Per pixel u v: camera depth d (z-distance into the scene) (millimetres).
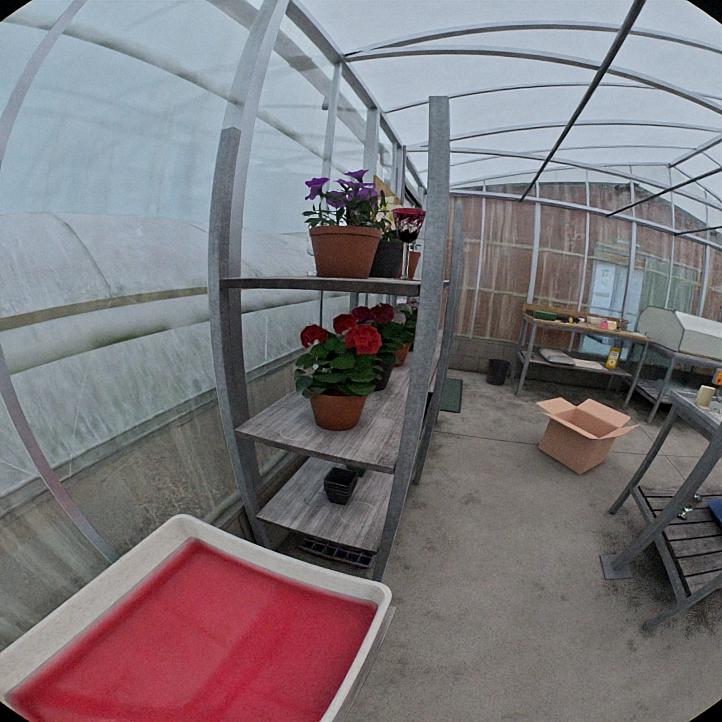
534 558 950
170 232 3025
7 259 1175
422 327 448
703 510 716
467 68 828
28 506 835
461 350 3435
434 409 1341
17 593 377
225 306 567
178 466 1501
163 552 416
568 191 3239
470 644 582
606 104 964
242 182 563
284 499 857
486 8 359
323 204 984
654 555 765
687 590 383
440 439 1996
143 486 1276
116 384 1621
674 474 1323
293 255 5083
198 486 1366
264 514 781
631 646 360
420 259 3237
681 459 1470
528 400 2677
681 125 873
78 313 1533
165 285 2353
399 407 818
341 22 481
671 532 674
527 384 3115
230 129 415
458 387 2947
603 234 3292
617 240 3237
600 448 1481
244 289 3245
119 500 1128
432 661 528
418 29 541
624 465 1537
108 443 1435
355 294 1275
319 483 950
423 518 1264
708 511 696
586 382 3054
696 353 1749
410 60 773
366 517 802
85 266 1743
